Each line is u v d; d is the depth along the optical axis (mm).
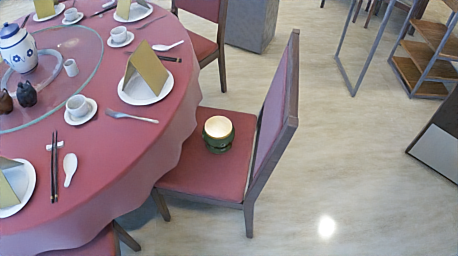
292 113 663
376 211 1442
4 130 787
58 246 730
